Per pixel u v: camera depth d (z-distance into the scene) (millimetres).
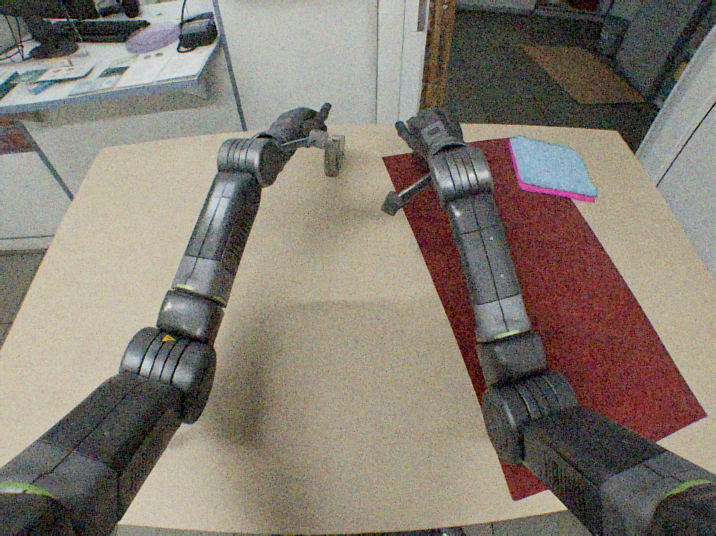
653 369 542
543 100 2432
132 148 883
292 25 1003
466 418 520
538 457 349
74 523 198
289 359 574
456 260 669
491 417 439
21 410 513
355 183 786
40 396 527
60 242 713
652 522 196
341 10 974
